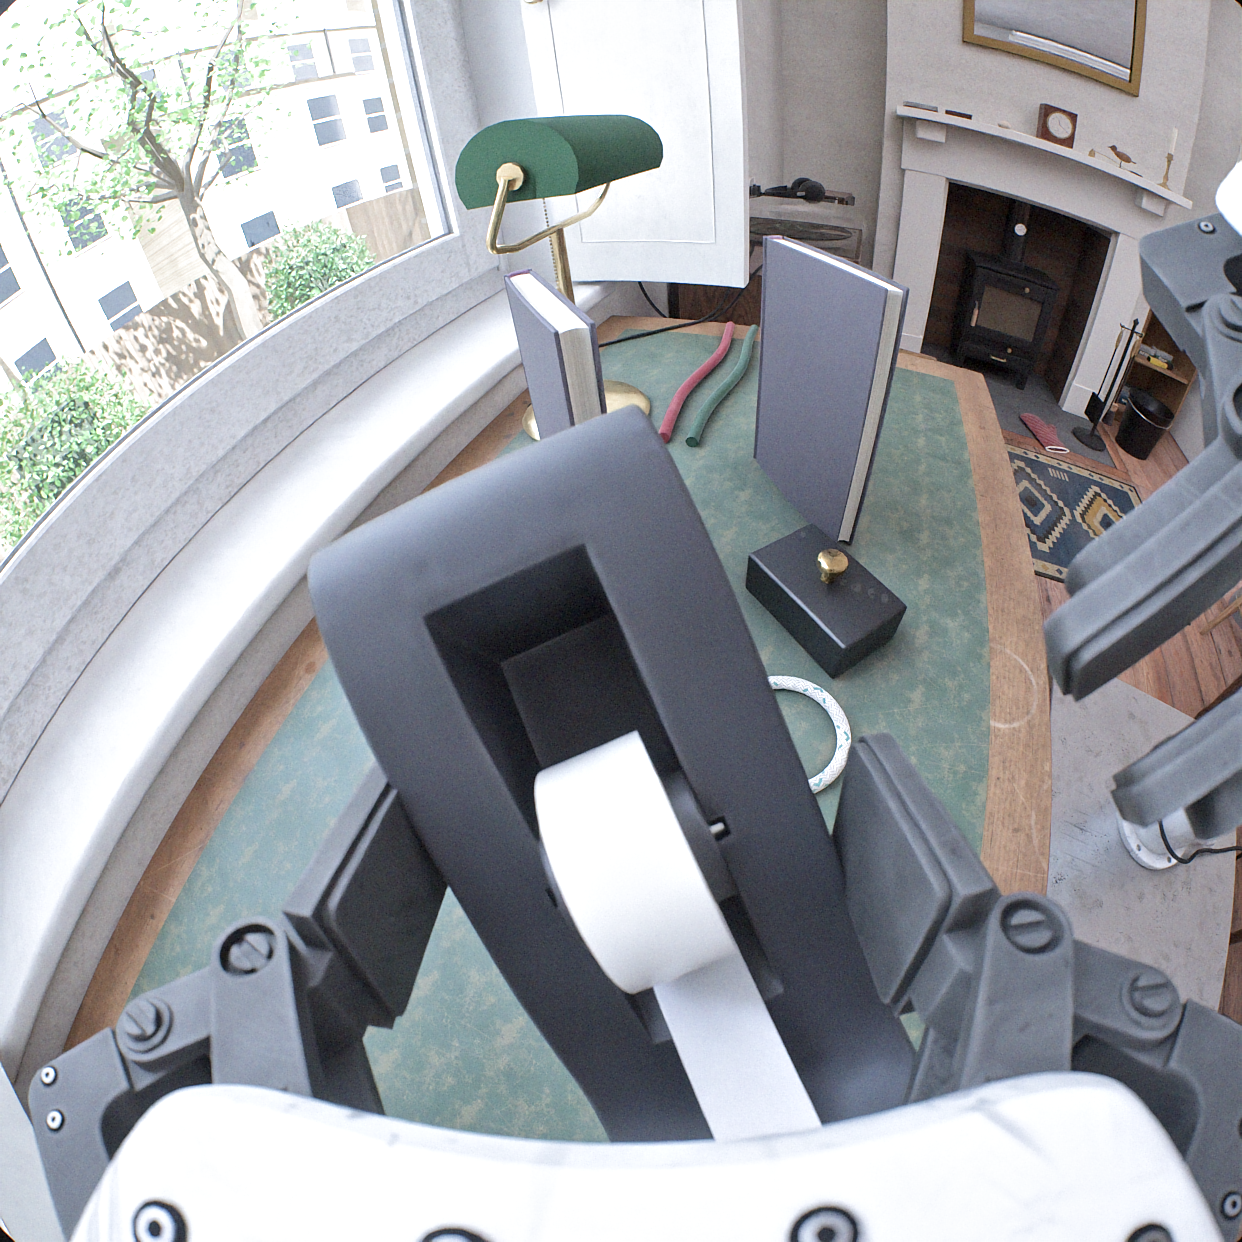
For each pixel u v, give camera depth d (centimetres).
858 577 37.4
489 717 9.3
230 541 44.3
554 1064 23.0
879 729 34.0
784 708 35.9
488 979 26.3
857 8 118.0
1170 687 103.2
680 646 8.3
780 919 8.6
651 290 103.1
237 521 46.4
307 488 47.9
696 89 46.9
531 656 12.3
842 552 39.1
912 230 171.9
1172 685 103.4
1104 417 168.1
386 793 8.0
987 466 51.5
